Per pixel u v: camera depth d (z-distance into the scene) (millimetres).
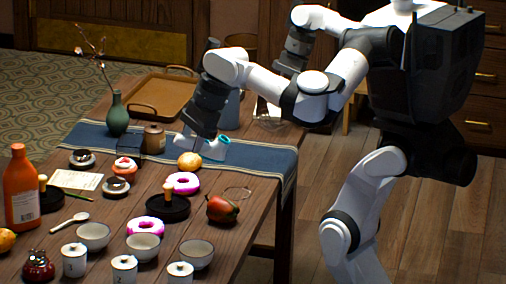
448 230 4824
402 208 4979
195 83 4205
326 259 3635
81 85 6025
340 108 2958
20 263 3127
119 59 6314
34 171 3225
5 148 5367
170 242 3249
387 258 4618
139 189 3513
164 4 6126
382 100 3297
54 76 6120
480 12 3233
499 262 4611
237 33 5990
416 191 5117
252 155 3732
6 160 5262
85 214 3356
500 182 5213
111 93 4128
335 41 5353
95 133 3839
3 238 3134
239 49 3067
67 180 3548
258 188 3541
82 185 3523
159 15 6160
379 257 4623
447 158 3306
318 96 2894
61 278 3069
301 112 2923
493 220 4908
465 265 4586
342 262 3611
